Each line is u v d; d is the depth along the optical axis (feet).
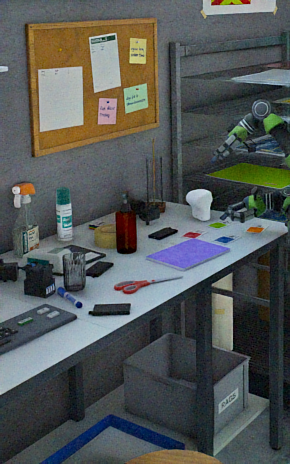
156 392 8.829
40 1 8.269
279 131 8.370
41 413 8.802
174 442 8.351
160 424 8.867
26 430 8.620
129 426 8.712
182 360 9.783
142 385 8.941
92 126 9.081
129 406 9.115
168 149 10.481
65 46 8.592
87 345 5.964
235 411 9.006
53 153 8.623
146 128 9.936
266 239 8.470
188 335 11.287
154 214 8.997
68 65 8.657
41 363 5.667
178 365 9.835
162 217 9.315
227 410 8.843
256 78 10.139
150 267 7.628
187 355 9.723
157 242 8.387
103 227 8.436
